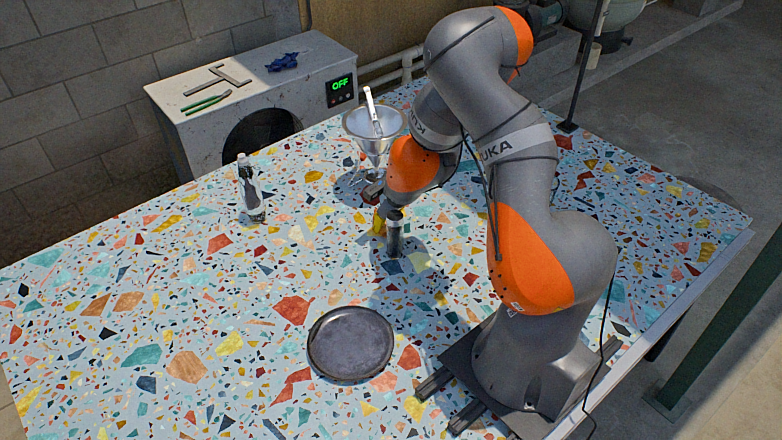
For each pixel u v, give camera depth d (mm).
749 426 1943
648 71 3840
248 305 1379
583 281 876
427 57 930
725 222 1577
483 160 955
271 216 1619
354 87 2698
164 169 2802
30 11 2032
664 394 1973
